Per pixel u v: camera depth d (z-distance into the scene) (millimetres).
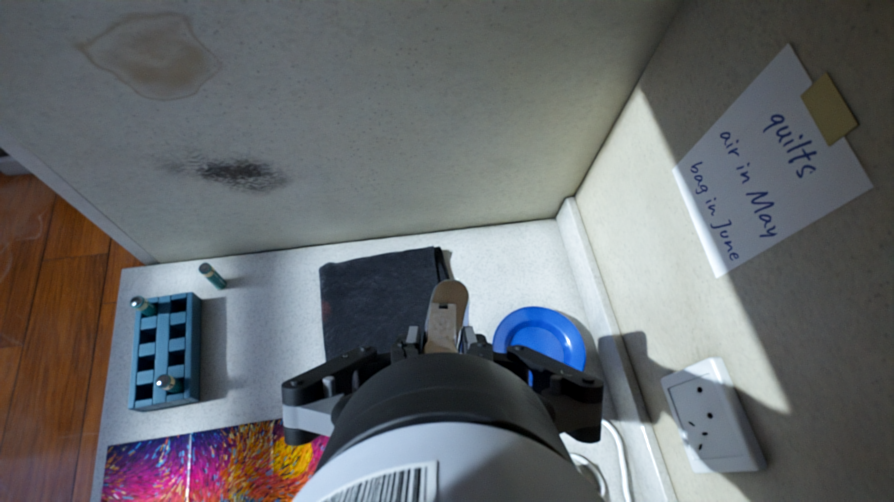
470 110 421
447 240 608
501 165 506
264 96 369
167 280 563
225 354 528
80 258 1486
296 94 373
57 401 1299
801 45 262
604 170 505
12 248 1488
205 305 552
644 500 485
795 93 269
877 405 246
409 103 401
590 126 470
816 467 288
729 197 329
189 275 567
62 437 1260
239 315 549
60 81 328
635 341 486
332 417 167
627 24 364
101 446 481
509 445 89
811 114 260
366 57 352
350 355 219
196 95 358
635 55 394
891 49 218
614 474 497
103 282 1456
